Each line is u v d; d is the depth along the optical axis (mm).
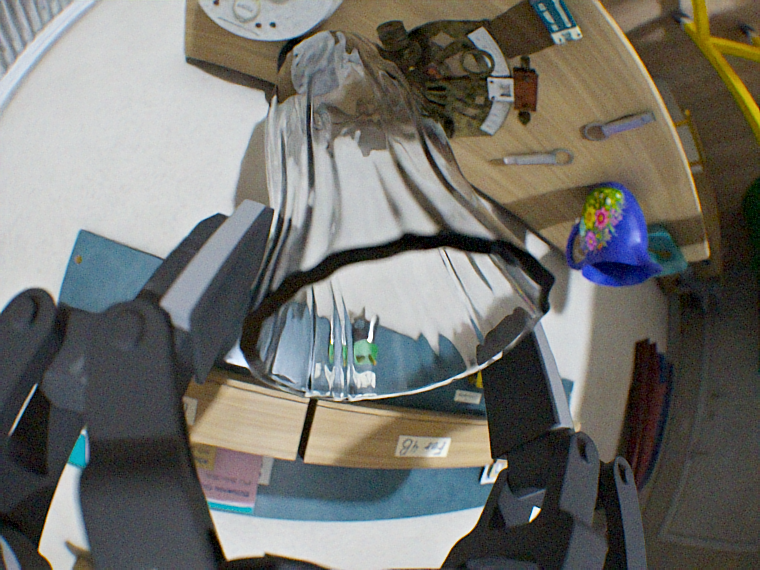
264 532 278
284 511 282
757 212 547
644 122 189
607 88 186
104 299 223
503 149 334
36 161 180
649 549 1015
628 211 271
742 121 375
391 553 348
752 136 376
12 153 156
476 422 360
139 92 245
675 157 207
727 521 535
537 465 55
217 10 162
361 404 307
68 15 146
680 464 1177
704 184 455
